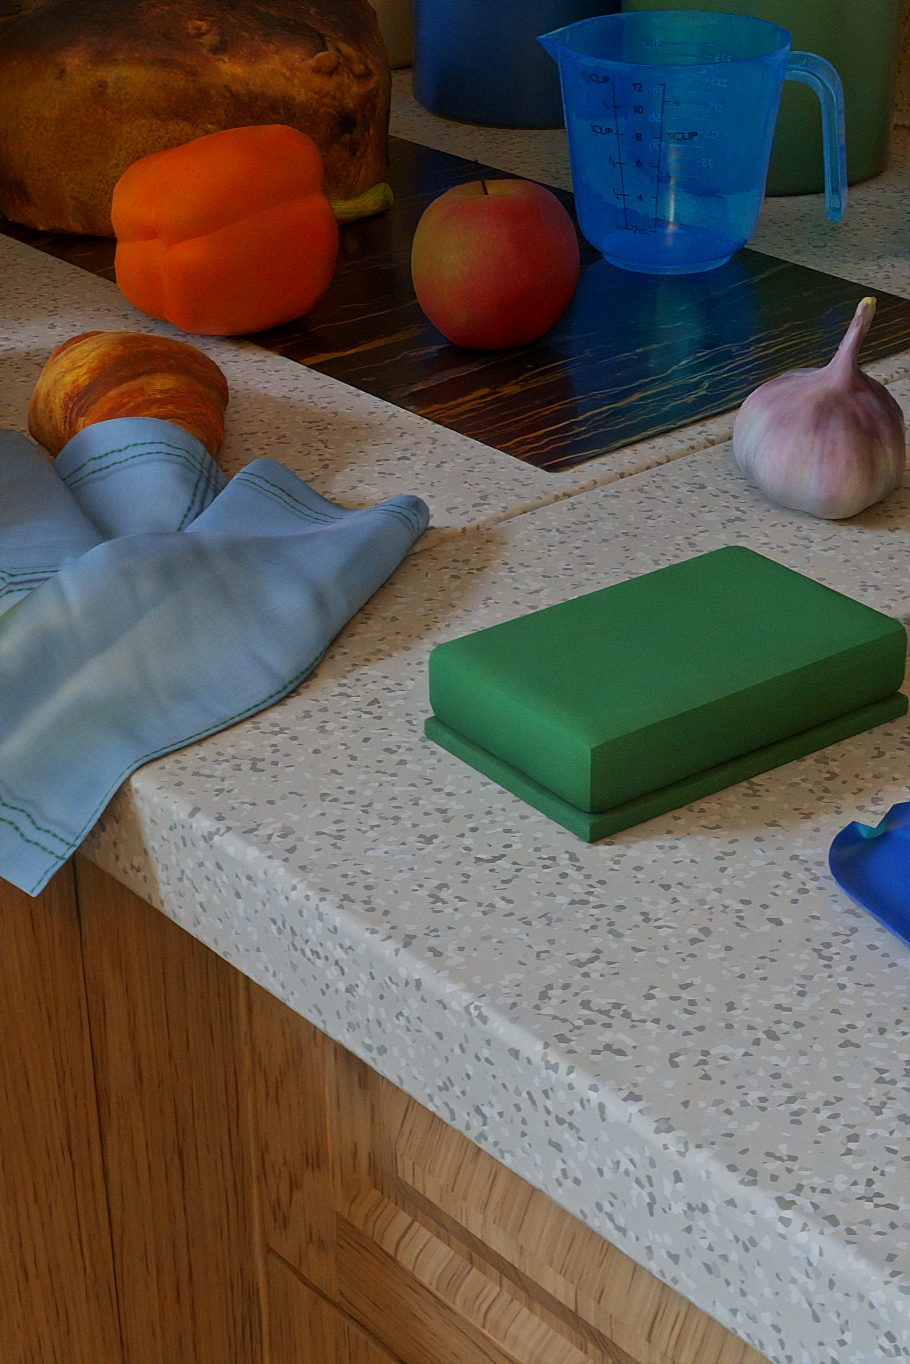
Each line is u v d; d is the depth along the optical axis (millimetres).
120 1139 817
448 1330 687
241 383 896
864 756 648
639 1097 521
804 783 636
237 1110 743
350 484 813
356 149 1036
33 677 668
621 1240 534
